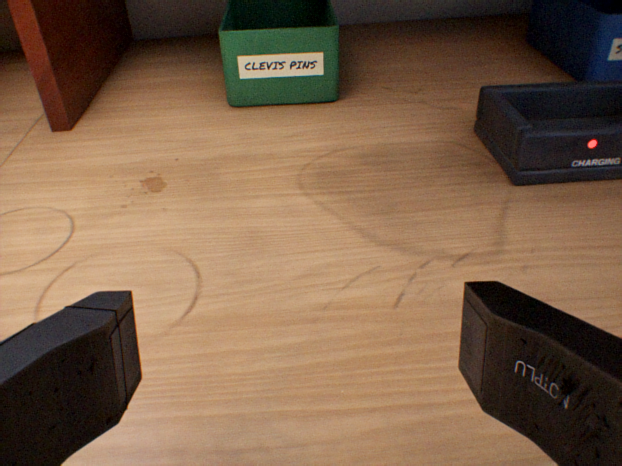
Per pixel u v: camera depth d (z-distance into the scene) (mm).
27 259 313
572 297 274
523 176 358
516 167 356
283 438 213
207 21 684
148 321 269
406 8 714
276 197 361
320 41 454
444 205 347
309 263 303
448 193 359
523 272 291
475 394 128
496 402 119
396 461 204
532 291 279
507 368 115
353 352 249
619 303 269
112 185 380
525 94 407
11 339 107
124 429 218
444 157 400
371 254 308
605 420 92
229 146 425
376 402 226
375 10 709
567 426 102
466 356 134
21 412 95
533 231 322
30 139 447
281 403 227
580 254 302
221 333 261
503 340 115
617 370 92
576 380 98
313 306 274
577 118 423
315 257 307
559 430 104
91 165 406
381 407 224
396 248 312
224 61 462
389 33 670
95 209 355
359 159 401
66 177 392
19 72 592
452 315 266
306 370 241
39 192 375
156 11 667
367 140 427
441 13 725
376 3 704
